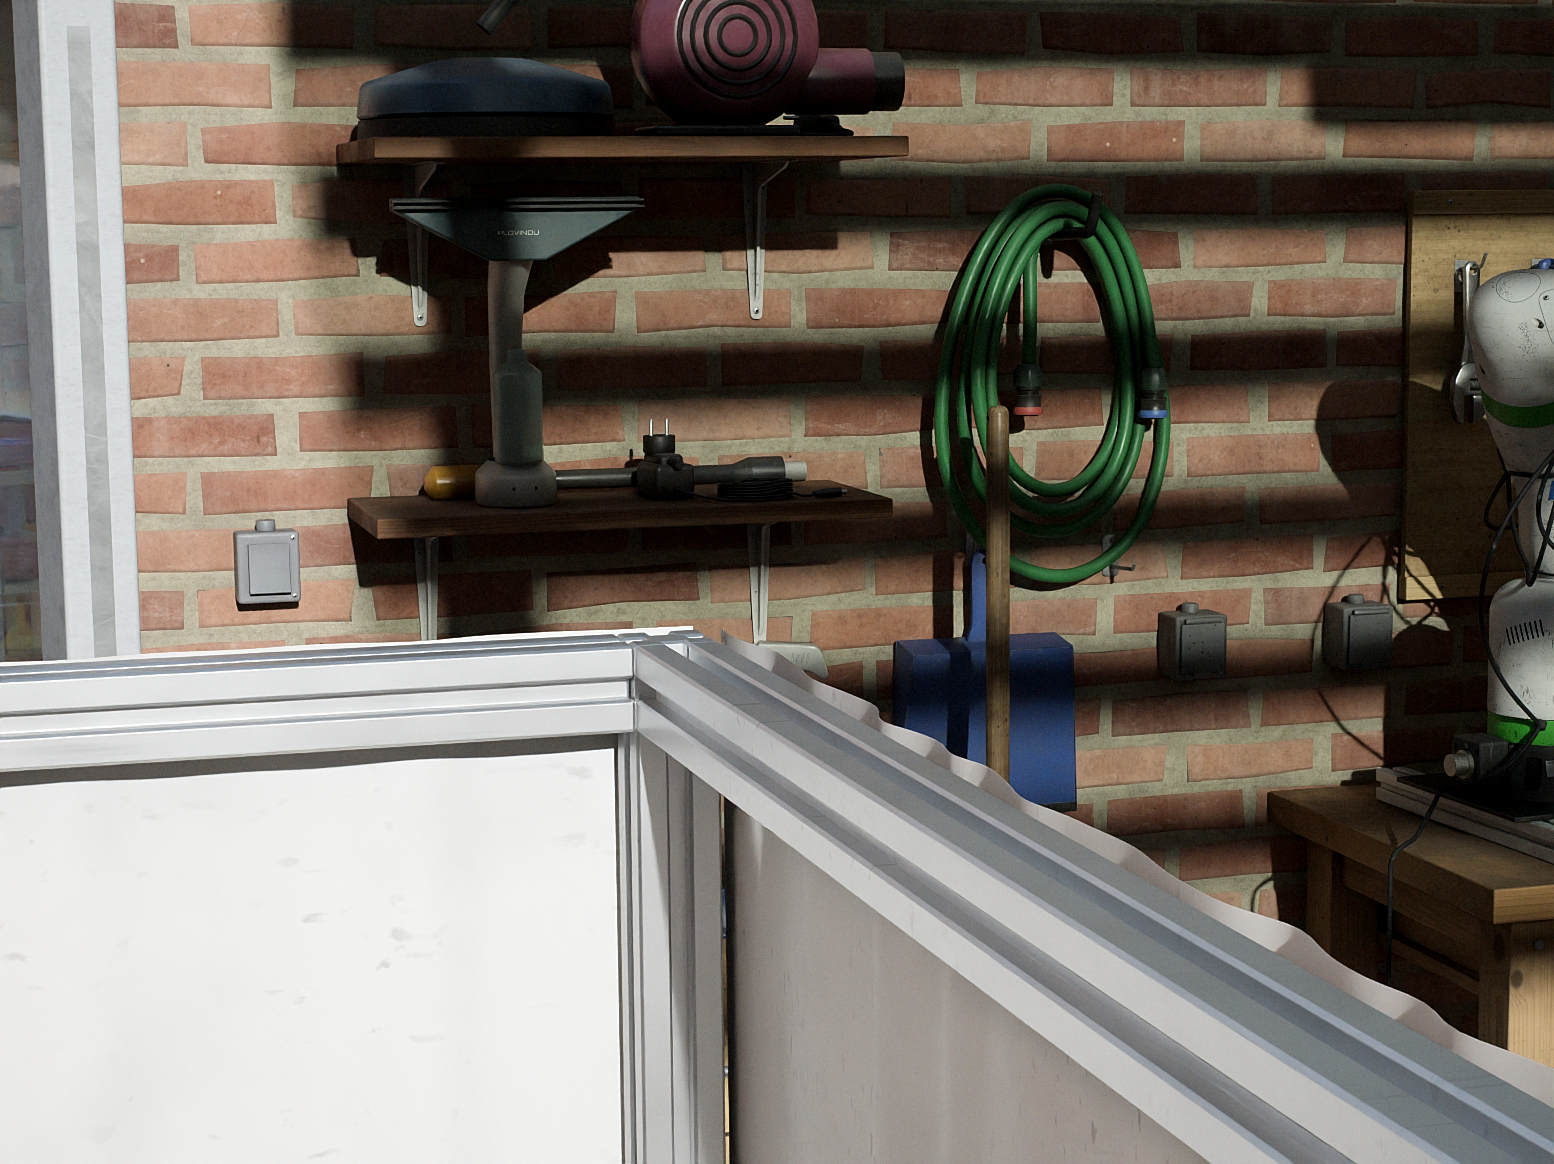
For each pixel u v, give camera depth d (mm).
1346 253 3490
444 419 3197
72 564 2199
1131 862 851
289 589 3115
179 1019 1274
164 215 3080
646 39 2927
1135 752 3495
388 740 1231
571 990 1326
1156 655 3486
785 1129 1264
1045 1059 917
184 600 3144
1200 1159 801
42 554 2268
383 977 1294
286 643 3181
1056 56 3350
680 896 1288
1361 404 3519
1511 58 3521
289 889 1280
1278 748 3549
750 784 1078
